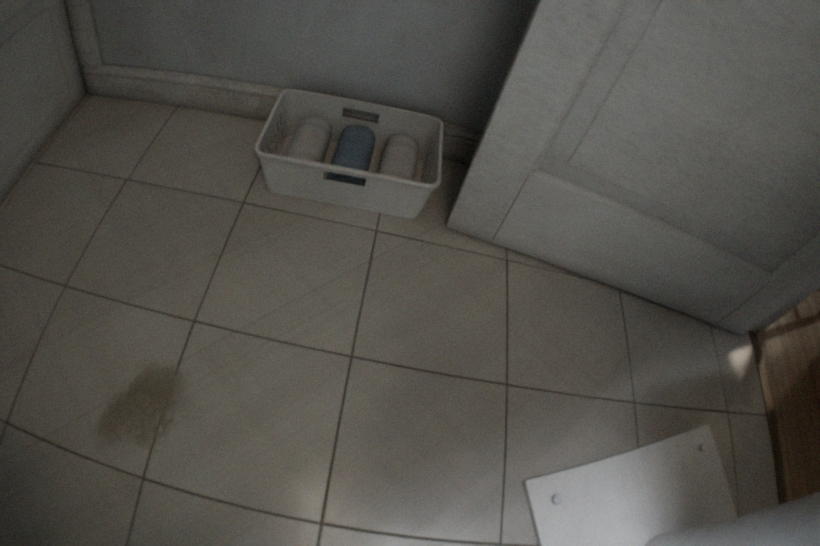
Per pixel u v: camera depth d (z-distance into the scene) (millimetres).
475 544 695
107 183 945
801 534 388
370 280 950
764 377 1023
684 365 993
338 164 1000
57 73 924
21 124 843
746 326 1041
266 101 1102
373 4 883
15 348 685
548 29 641
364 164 1025
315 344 845
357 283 939
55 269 797
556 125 777
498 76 996
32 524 529
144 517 603
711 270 931
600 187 866
